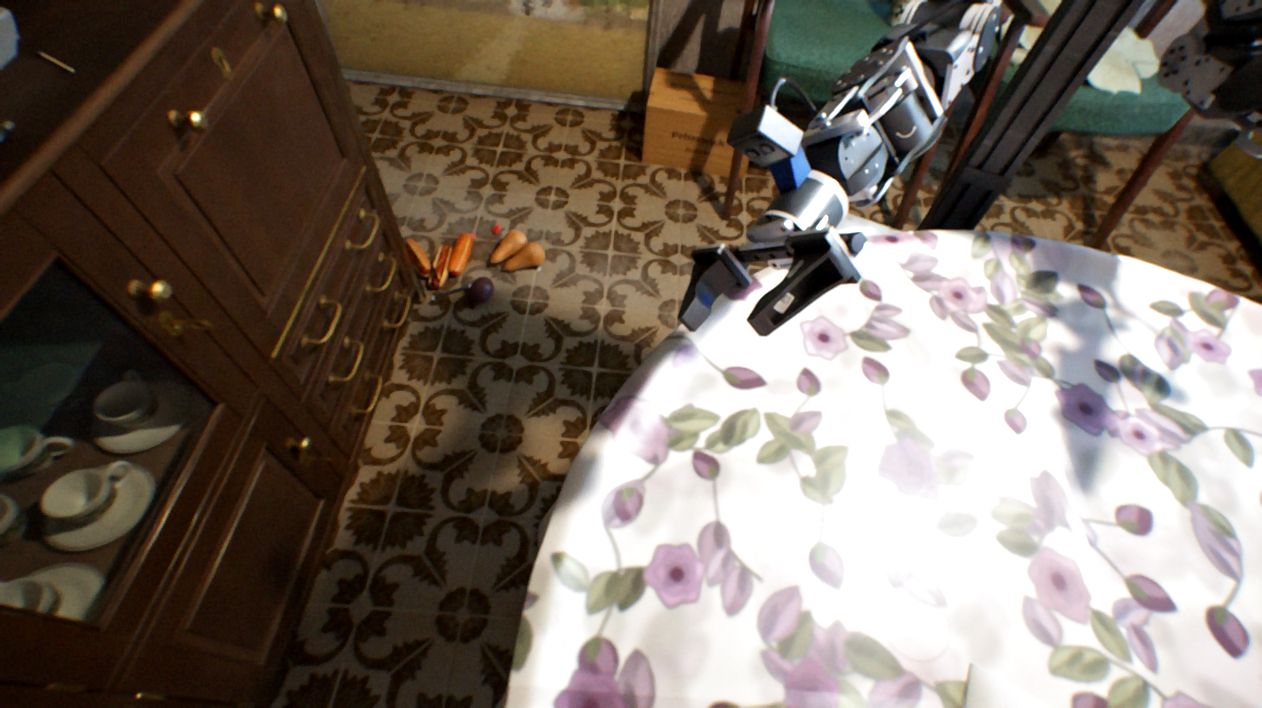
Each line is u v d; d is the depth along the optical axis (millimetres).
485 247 1749
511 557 1284
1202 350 775
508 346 1572
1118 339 773
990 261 828
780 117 469
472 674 1159
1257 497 666
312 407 1093
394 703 1123
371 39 2017
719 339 714
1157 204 2118
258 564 977
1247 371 762
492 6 1923
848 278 427
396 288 1433
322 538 1178
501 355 1555
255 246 891
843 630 553
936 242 828
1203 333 791
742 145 488
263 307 922
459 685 1147
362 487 1337
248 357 896
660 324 1653
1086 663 556
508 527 1318
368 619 1195
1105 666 557
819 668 534
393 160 1913
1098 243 1903
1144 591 598
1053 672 549
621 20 1937
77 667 670
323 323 1111
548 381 1525
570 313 1647
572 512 580
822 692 523
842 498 623
